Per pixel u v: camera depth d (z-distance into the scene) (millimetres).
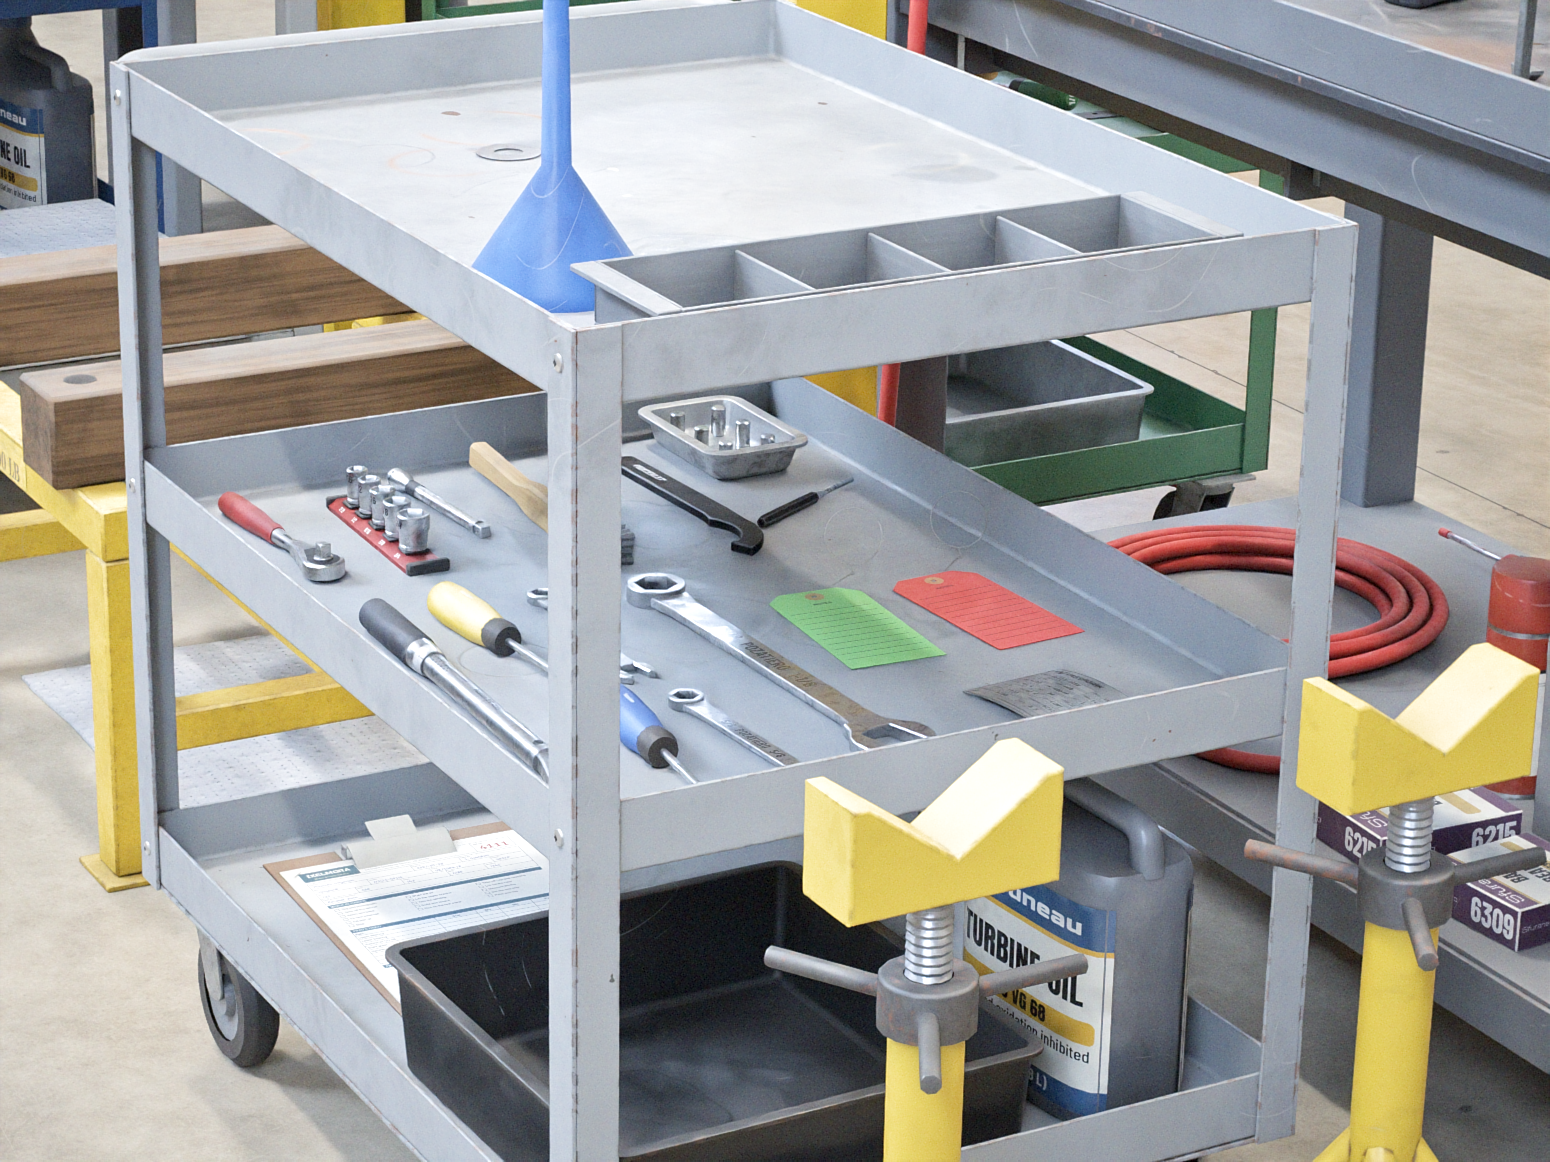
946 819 2440
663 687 2898
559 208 2670
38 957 3576
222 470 3273
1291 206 2776
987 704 2878
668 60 3356
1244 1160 3258
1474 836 3283
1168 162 2901
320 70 3204
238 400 3708
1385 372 4087
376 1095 2962
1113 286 2641
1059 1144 2857
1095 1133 2871
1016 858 2430
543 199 2672
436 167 3023
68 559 4560
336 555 3102
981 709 2869
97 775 3728
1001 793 2431
